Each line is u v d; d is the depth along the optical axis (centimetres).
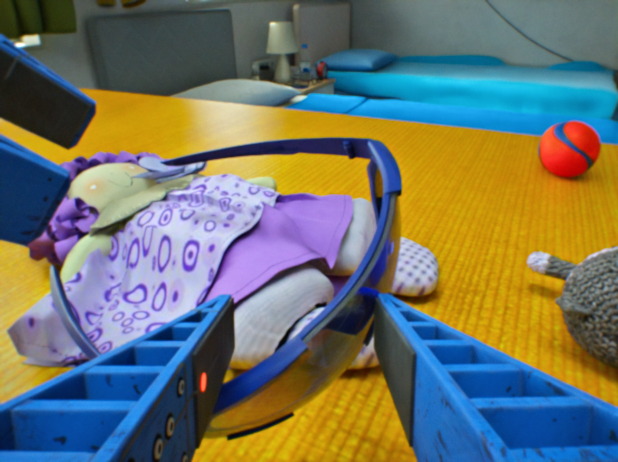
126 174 37.3
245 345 23.6
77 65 169.3
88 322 28.7
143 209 33.0
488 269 34.7
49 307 26.7
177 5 207.5
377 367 25.8
